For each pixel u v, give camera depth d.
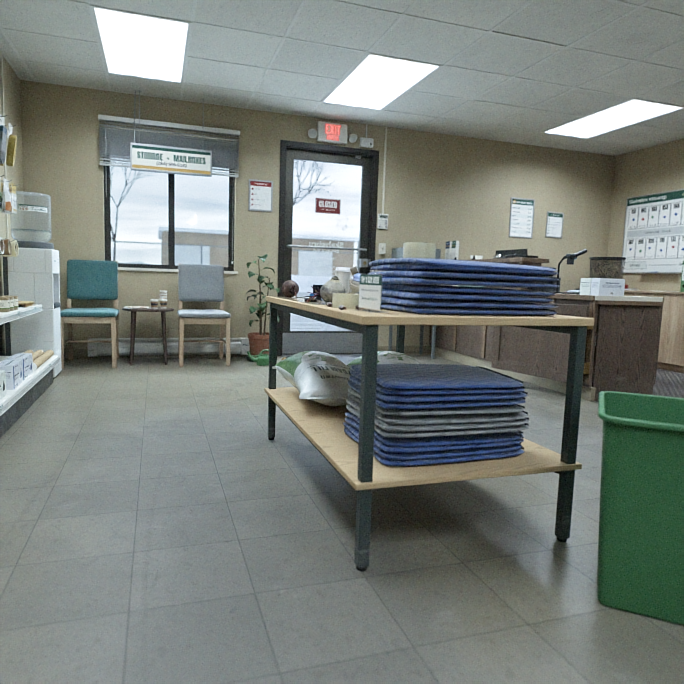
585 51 3.850
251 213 5.539
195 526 1.807
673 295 5.588
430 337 6.283
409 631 1.300
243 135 5.428
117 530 1.761
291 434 2.907
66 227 5.037
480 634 1.297
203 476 2.259
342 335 6.038
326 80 4.581
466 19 3.446
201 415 3.240
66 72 4.594
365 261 5.929
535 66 4.149
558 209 6.667
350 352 6.090
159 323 5.385
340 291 2.029
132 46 4.012
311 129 5.550
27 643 1.215
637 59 3.963
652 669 1.197
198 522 1.837
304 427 2.075
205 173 5.223
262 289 5.661
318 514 1.930
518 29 3.566
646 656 1.239
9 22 3.696
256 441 2.763
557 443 2.901
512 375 4.891
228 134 5.358
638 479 1.356
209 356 5.562
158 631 1.270
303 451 2.628
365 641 1.259
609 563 1.408
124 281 5.242
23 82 4.804
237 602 1.393
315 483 2.222
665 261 6.159
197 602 1.388
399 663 1.190
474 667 1.185
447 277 1.620
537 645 1.264
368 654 1.215
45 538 1.693
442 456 1.698
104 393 3.744
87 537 1.708
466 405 1.708
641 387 4.151
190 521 1.842
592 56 3.936
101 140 5.017
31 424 2.936
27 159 4.879
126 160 5.103
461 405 1.704
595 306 3.930
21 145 4.831
